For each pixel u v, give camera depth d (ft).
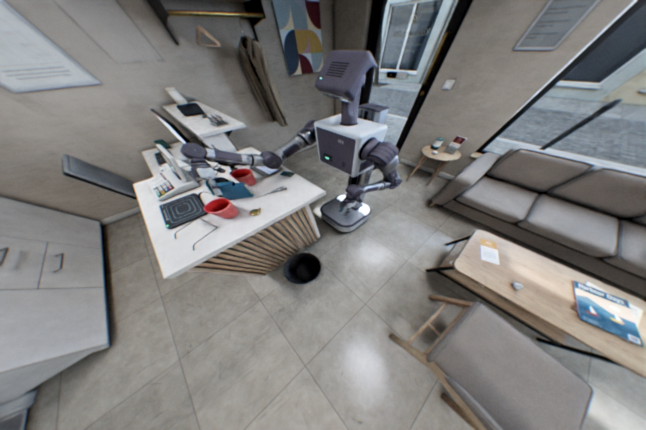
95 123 3.979
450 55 4.280
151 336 3.457
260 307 3.774
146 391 2.907
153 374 3.055
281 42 5.052
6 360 2.285
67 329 2.954
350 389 2.851
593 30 2.894
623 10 2.636
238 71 4.939
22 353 2.421
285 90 6.188
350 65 1.397
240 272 2.918
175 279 4.285
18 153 3.620
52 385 2.994
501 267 3.057
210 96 4.954
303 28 5.117
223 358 3.181
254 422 2.634
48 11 2.807
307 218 3.038
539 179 4.140
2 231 3.371
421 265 4.350
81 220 4.975
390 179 2.658
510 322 3.441
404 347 2.689
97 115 3.912
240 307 3.786
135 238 5.243
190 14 3.299
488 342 2.173
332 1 5.127
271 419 2.650
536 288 2.791
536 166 4.040
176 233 2.126
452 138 5.666
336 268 4.362
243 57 4.602
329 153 2.496
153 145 4.954
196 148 1.807
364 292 3.930
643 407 2.623
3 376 2.270
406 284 4.028
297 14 4.791
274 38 4.905
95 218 5.378
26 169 3.839
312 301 3.828
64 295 3.296
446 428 2.539
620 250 3.247
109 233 5.416
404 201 6.051
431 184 6.692
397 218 5.496
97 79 3.566
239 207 2.428
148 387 2.940
